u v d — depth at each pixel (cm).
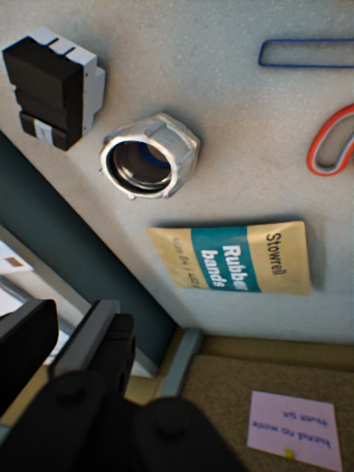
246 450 39.5
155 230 39.4
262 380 45.9
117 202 40.7
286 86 25.0
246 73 25.2
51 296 44.7
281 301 45.0
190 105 28.3
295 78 24.4
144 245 45.7
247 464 38.3
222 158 31.1
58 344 54.3
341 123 25.7
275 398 43.0
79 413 5.1
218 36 24.1
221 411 44.6
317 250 36.0
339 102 24.7
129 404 5.8
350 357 46.4
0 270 42.9
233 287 40.4
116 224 44.1
